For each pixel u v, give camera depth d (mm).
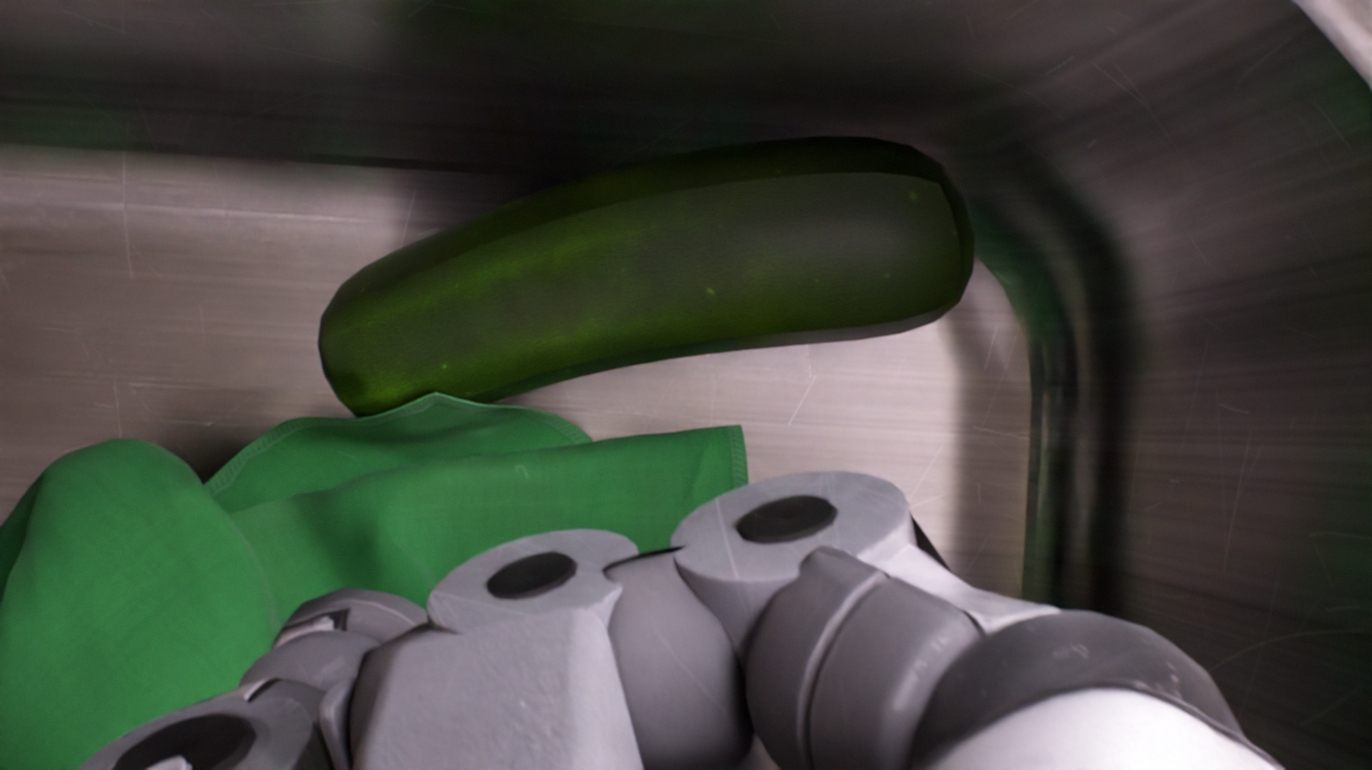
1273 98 251
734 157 330
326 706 145
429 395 335
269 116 356
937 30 280
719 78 319
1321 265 257
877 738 121
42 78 347
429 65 321
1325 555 252
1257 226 276
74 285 373
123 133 363
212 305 374
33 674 289
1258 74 250
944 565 283
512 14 284
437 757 83
